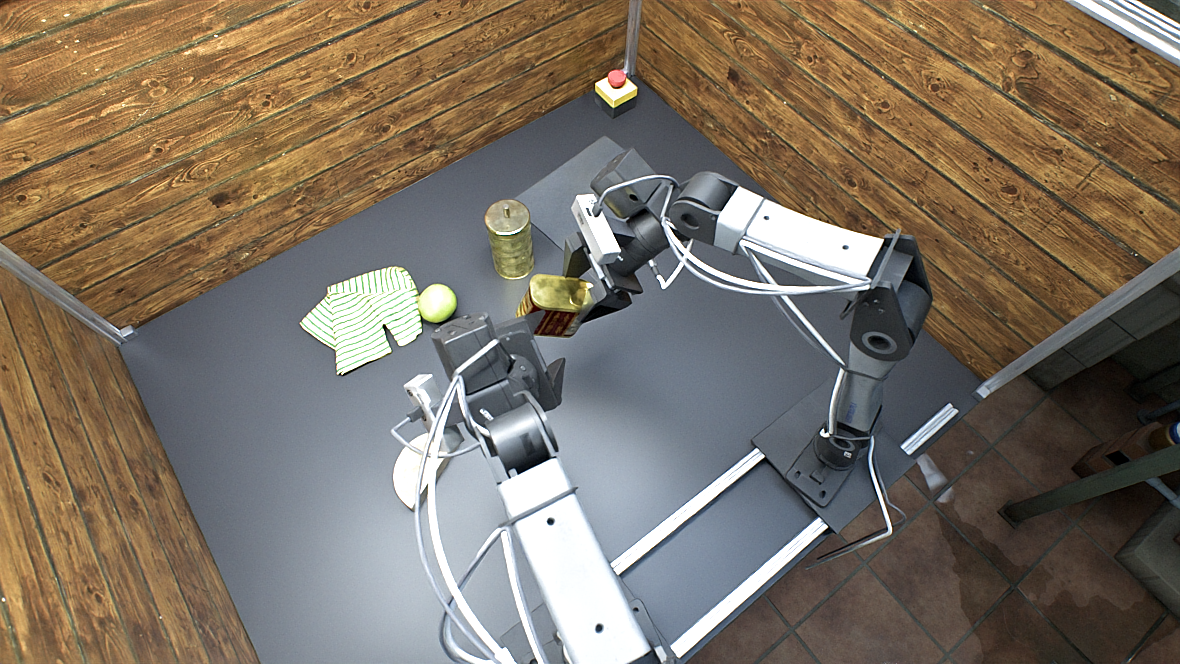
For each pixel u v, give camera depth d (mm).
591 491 1017
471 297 1188
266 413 1079
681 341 1145
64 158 871
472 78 1209
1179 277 1576
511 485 526
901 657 1714
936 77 882
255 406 1085
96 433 867
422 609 935
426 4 1036
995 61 807
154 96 884
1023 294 953
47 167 866
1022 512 1825
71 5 753
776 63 1105
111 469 844
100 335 1096
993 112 843
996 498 1916
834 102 1048
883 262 633
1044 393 2080
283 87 990
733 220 699
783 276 1211
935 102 903
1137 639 1735
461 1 1072
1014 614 1765
